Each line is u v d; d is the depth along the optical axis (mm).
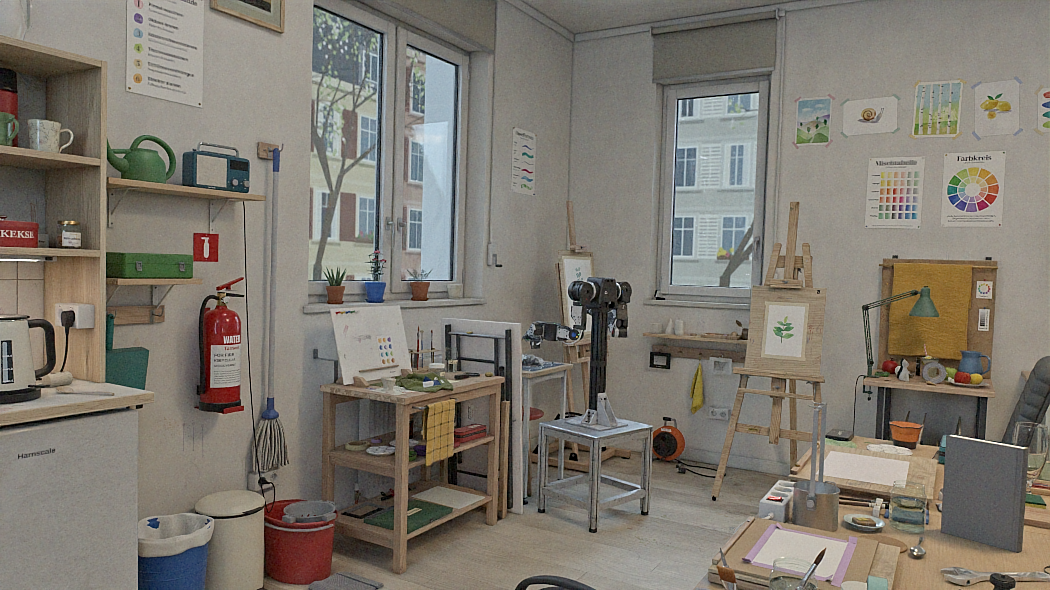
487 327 3792
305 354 3312
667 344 5055
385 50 3853
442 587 2912
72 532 1922
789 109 4614
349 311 3267
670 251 5162
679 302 4989
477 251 4522
